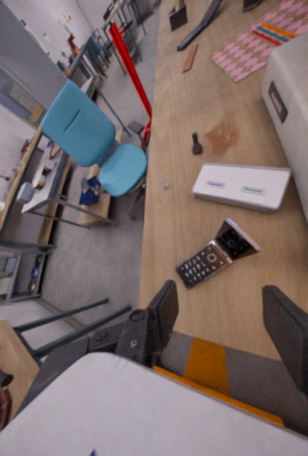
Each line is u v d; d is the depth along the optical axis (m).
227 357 0.767
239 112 0.237
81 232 2.004
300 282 0.141
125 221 1.555
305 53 0.138
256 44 0.255
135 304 1.206
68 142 0.847
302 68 0.136
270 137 0.198
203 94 0.299
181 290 0.211
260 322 0.151
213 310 0.180
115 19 3.836
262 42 0.249
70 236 2.160
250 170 0.183
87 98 0.728
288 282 0.147
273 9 0.255
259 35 0.258
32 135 2.486
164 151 0.314
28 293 2.294
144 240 0.275
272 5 0.262
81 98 0.723
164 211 0.268
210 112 0.273
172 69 0.404
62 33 3.081
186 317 0.196
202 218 0.224
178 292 0.213
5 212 1.678
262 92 0.206
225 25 0.329
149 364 0.055
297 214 0.158
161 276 0.235
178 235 0.239
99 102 3.420
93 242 1.775
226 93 0.265
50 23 2.794
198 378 0.244
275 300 0.057
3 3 1.477
